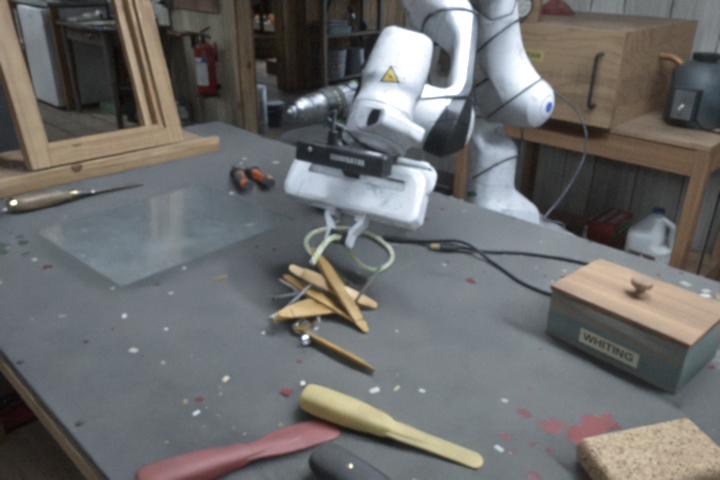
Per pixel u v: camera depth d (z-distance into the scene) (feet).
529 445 1.919
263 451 1.828
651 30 6.519
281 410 2.042
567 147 6.980
